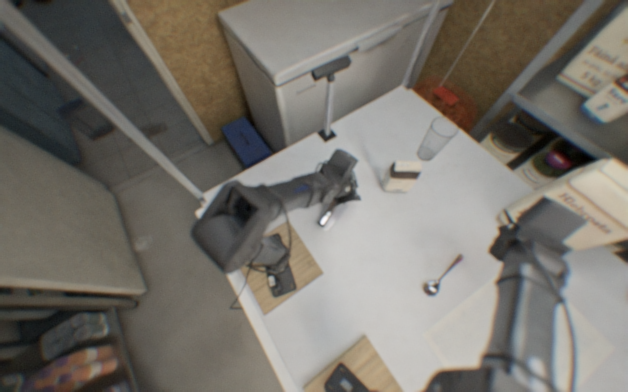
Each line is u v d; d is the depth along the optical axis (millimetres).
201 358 1256
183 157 1815
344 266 720
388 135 930
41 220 1003
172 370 1236
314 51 995
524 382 237
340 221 782
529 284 315
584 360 608
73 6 2767
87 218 1274
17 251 839
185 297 1387
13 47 2012
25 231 909
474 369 263
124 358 1093
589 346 620
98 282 1093
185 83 1390
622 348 617
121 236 1466
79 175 1429
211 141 1833
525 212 417
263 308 662
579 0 906
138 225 1585
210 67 1402
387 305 672
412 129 941
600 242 547
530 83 861
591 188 515
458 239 749
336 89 1216
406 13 1100
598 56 745
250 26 1080
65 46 2442
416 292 685
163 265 1469
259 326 658
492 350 279
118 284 1204
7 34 1980
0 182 930
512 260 375
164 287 1413
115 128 1953
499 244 438
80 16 2674
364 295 684
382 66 1289
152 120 1983
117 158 1823
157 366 1245
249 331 1306
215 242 333
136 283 1339
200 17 1187
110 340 1125
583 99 823
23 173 1057
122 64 2301
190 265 1465
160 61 1234
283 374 610
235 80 1557
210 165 1779
